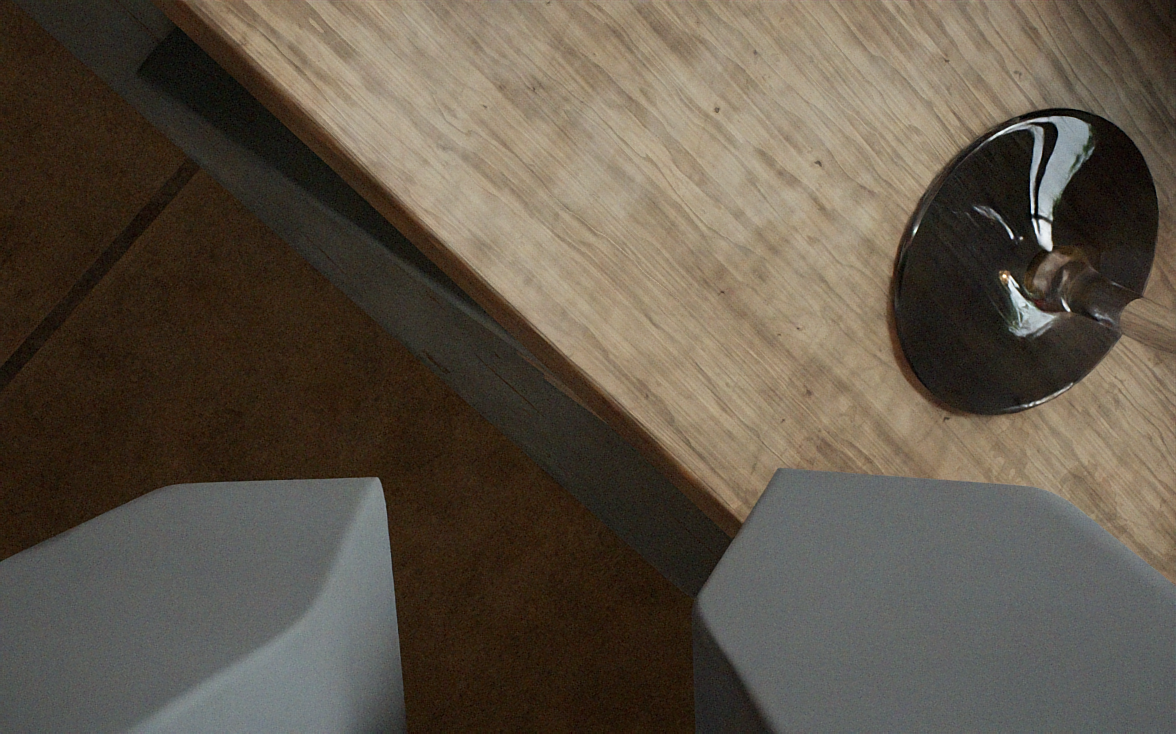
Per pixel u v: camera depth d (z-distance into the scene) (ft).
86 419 4.429
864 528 0.424
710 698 0.376
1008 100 1.478
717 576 0.399
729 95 1.378
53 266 4.299
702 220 1.399
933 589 0.394
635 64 1.341
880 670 0.360
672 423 1.439
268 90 1.248
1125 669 0.361
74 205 4.279
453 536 4.909
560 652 5.144
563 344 1.383
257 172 4.196
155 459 4.525
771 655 0.365
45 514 4.456
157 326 4.433
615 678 5.241
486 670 5.066
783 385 1.470
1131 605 0.387
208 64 3.895
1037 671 0.360
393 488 4.800
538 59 1.311
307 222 4.275
